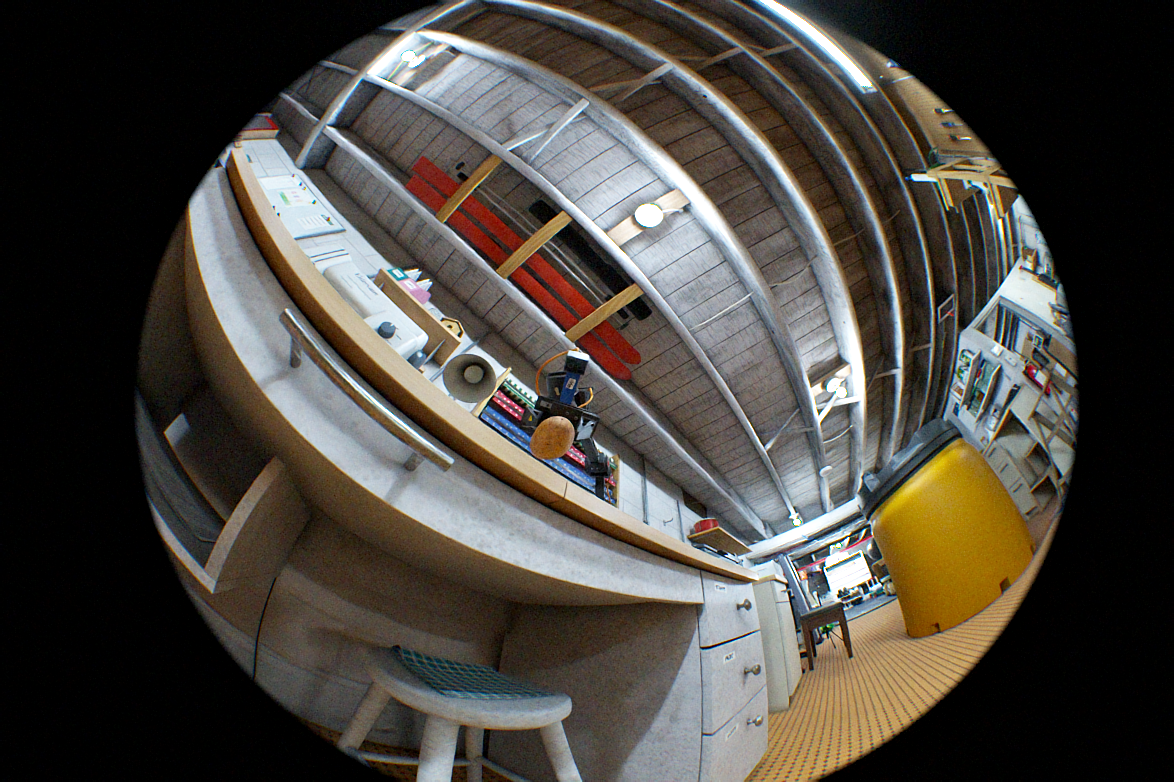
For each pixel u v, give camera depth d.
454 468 0.186
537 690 0.173
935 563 0.352
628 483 1.621
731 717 0.134
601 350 1.237
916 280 0.809
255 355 0.069
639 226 0.945
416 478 0.154
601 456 0.913
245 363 0.060
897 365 1.154
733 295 1.219
